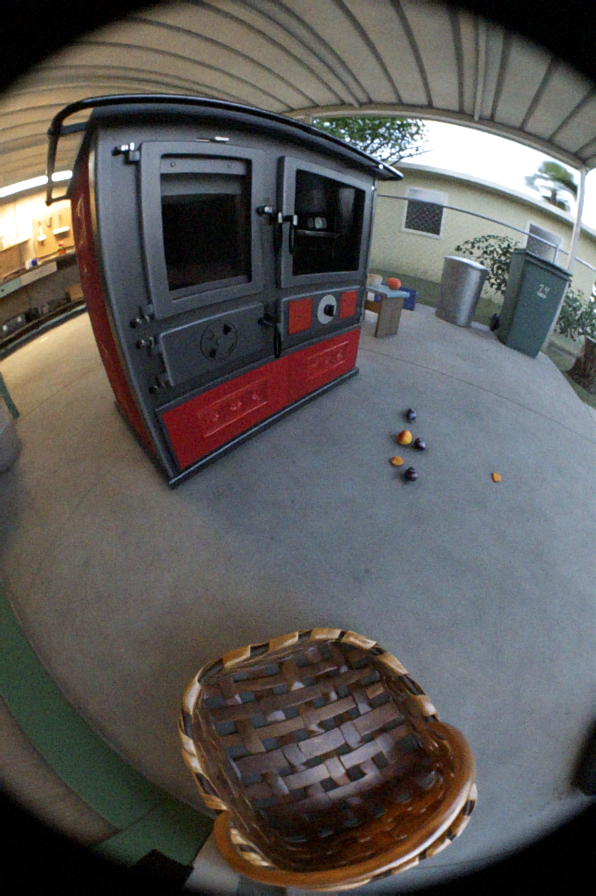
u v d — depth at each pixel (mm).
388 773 199
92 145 143
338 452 801
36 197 1167
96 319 537
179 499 648
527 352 1771
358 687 347
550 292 1333
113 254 298
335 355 949
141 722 245
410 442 847
